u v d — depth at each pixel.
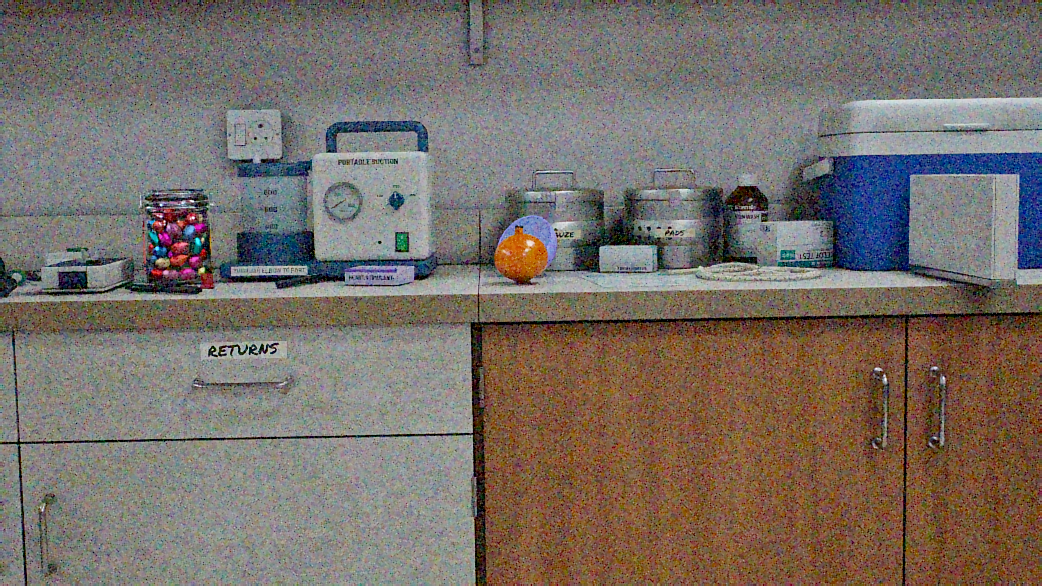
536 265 1.906
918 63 2.376
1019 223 2.060
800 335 1.826
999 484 1.851
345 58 2.354
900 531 1.855
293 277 2.046
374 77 2.358
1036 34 2.376
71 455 1.820
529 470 1.835
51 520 1.828
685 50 2.365
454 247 2.369
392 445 1.828
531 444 1.832
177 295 1.835
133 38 2.343
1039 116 2.042
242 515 1.833
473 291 1.824
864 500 1.849
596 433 1.833
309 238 2.092
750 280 1.902
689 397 1.831
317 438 1.826
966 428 1.843
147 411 1.817
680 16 2.360
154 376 1.812
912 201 2.004
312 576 1.843
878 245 2.060
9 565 1.833
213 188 2.371
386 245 2.032
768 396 1.833
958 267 1.834
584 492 1.840
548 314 1.796
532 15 2.354
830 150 2.177
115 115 2.355
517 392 1.825
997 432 1.844
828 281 1.894
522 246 1.903
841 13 2.365
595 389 1.827
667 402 1.831
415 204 2.025
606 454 1.836
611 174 2.383
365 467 1.830
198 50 2.348
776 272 1.958
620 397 1.829
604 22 2.358
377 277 1.935
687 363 1.826
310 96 2.359
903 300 1.804
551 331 1.818
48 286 1.876
